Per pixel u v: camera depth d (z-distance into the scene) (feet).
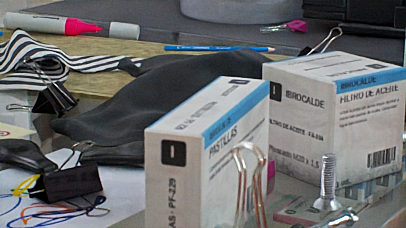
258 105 2.146
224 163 1.964
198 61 2.976
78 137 2.652
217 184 1.936
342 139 2.329
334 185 2.243
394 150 2.450
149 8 4.484
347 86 2.301
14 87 3.136
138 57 3.539
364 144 2.379
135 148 2.494
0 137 2.706
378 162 2.424
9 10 12.254
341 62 2.463
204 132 1.851
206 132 1.854
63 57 3.382
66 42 3.754
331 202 2.246
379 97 2.375
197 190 1.864
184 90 2.892
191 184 1.865
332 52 2.564
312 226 2.098
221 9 4.193
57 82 2.984
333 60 2.482
